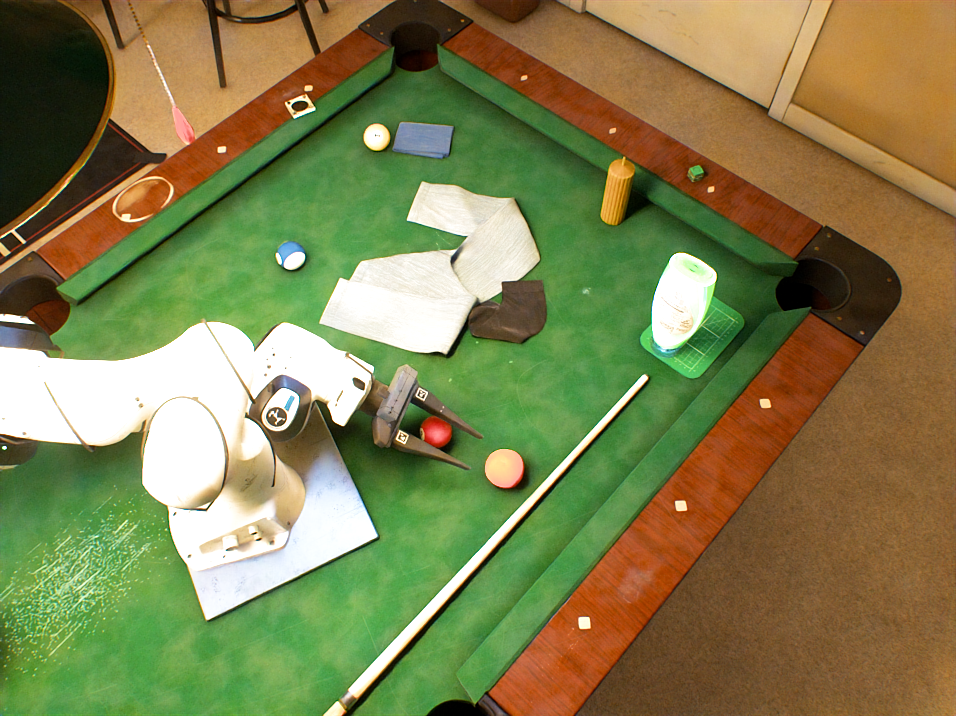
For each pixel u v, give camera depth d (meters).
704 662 1.927
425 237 1.627
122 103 2.947
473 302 1.509
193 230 1.653
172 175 1.673
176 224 1.609
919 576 2.015
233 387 1.041
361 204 1.675
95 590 1.287
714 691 1.894
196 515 1.246
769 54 2.676
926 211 2.595
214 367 1.033
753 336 1.441
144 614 1.266
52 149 0.581
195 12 3.196
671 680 1.909
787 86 2.690
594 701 1.891
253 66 3.027
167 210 1.625
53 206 2.700
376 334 1.508
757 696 1.886
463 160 1.729
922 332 2.369
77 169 0.589
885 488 2.132
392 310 1.527
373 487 1.362
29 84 0.584
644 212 1.644
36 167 0.573
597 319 1.518
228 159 1.691
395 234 1.633
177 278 1.593
